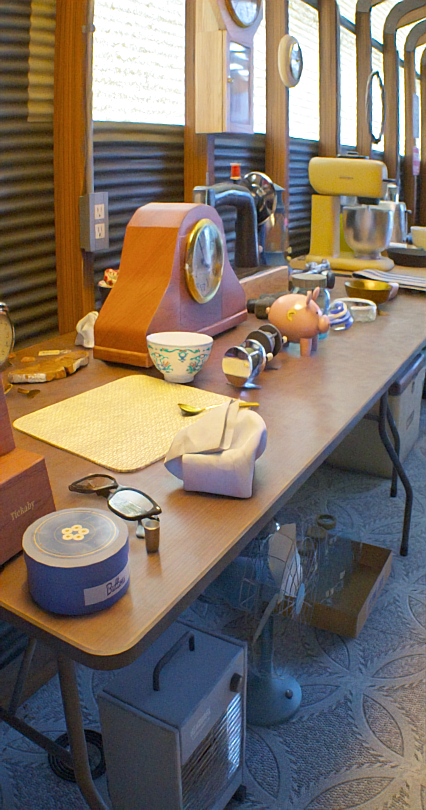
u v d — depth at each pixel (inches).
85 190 59.52
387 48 150.24
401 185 179.21
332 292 77.08
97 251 67.81
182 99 77.68
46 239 60.95
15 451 26.48
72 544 22.58
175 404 41.08
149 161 73.85
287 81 93.34
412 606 74.72
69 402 41.45
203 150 78.03
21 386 45.02
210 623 72.95
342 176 91.42
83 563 21.63
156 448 34.86
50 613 22.01
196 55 72.27
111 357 48.82
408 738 55.65
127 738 41.50
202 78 72.65
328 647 68.75
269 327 49.05
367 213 89.54
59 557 21.78
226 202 67.96
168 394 42.82
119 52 65.52
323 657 67.27
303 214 116.09
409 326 61.73
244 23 71.74
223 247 55.76
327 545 85.36
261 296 66.95
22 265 58.57
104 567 22.01
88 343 54.29
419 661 65.65
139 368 48.70
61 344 55.38
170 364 43.82
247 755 55.03
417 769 51.93
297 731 57.62
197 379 46.23
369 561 82.69
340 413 40.09
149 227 50.30
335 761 53.90
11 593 22.95
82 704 60.42
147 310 48.04
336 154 117.87
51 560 21.67
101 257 68.76
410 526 92.04
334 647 68.70
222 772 47.03
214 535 27.10
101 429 37.29
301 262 99.90
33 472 25.51
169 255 49.18
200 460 29.86
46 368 46.90
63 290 62.60
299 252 116.79
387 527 92.01
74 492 30.49
